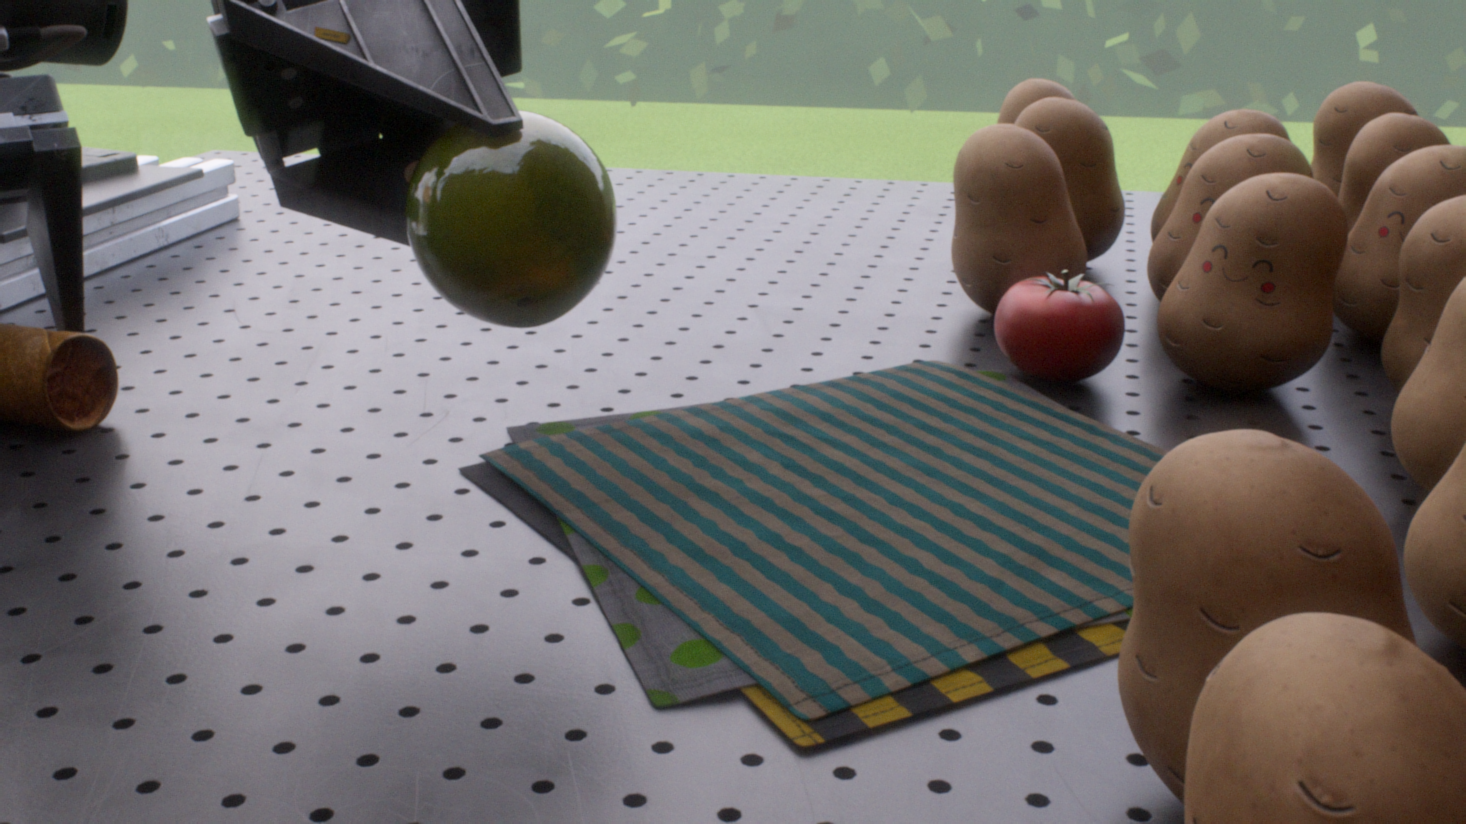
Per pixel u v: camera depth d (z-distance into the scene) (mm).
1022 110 908
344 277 866
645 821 369
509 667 441
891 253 913
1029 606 466
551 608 476
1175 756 348
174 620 470
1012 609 464
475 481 573
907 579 484
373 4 490
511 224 465
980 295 762
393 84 468
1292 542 321
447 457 599
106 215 878
